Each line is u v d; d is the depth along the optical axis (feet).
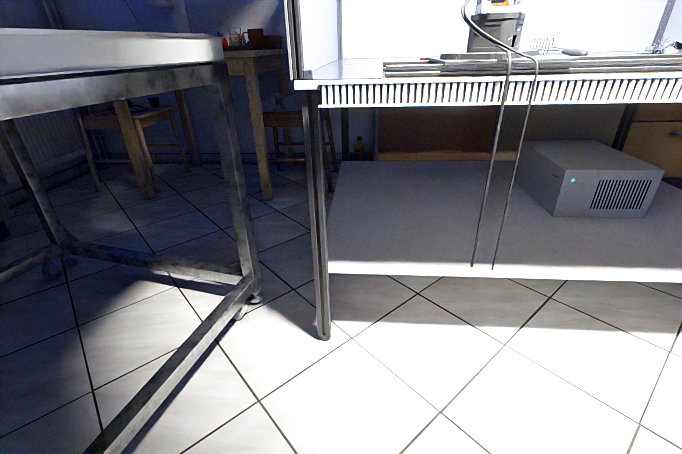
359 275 4.203
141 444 2.466
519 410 2.617
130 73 1.935
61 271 4.344
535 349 3.127
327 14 3.838
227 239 5.084
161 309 3.748
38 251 4.191
